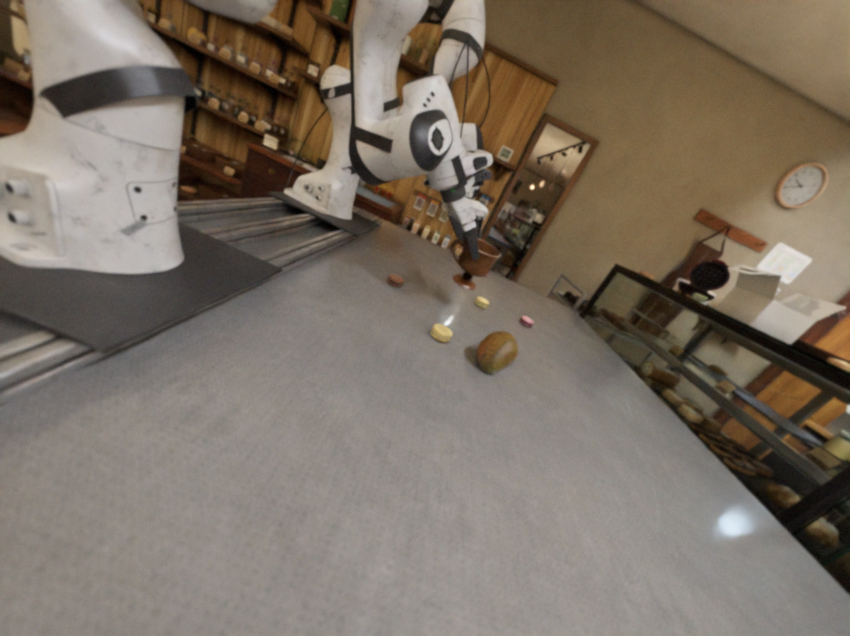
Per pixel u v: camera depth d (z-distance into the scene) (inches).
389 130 19.95
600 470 19.10
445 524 11.80
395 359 20.08
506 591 10.65
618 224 92.36
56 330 10.36
